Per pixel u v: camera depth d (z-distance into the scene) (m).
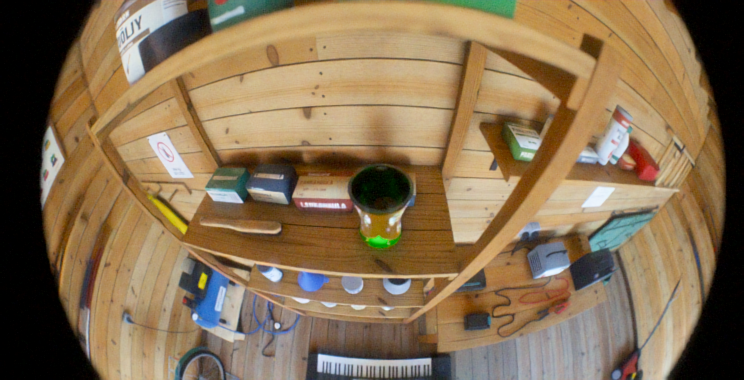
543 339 1.182
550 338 1.169
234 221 0.431
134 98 0.098
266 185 0.479
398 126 0.522
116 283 0.400
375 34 0.351
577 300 0.718
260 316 1.394
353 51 0.379
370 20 0.092
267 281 0.756
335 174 0.512
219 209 0.494
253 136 0.543
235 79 0.402
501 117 0.478
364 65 0.403
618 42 0.211
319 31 0.096
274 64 0.388
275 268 0.717
